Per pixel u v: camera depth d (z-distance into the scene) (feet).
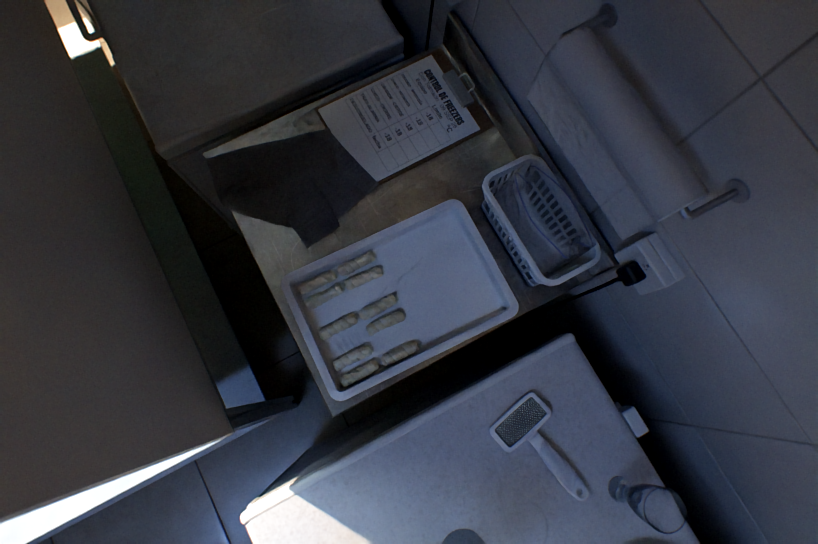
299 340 3.244
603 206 2.980
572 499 2.969
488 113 3.598
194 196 6.504
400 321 3.224
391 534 2.919
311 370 3.202
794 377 2.240
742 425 2.761
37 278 1.920
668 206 1.952
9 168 2.127
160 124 3.684
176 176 6.563
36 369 1.653
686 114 2.086
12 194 2.047
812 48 1.525
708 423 3.066
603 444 3.039
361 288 3.310
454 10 3.502
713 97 1.928
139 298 2.777
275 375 6.007
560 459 2.948
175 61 3.802
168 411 2.429
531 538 2.920
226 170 3.498
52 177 2.483
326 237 3.400
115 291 2.526
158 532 5.617
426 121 3.583
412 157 3.519
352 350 3.220
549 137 3.162
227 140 3.935
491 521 2.938
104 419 1.883
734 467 3.035
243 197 3.450
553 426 3.060
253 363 6.036
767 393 2.452
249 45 3.838
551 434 3.049
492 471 2.999
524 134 3.261
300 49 3.834
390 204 3.456
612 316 3.540
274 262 3.358
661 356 3.194
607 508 2.959
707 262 2.397
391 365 3.197
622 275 2.736
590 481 2.992
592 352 4.165
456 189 3.485
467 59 3.491
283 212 3.429
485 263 3.264
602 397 3.100
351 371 3.143
